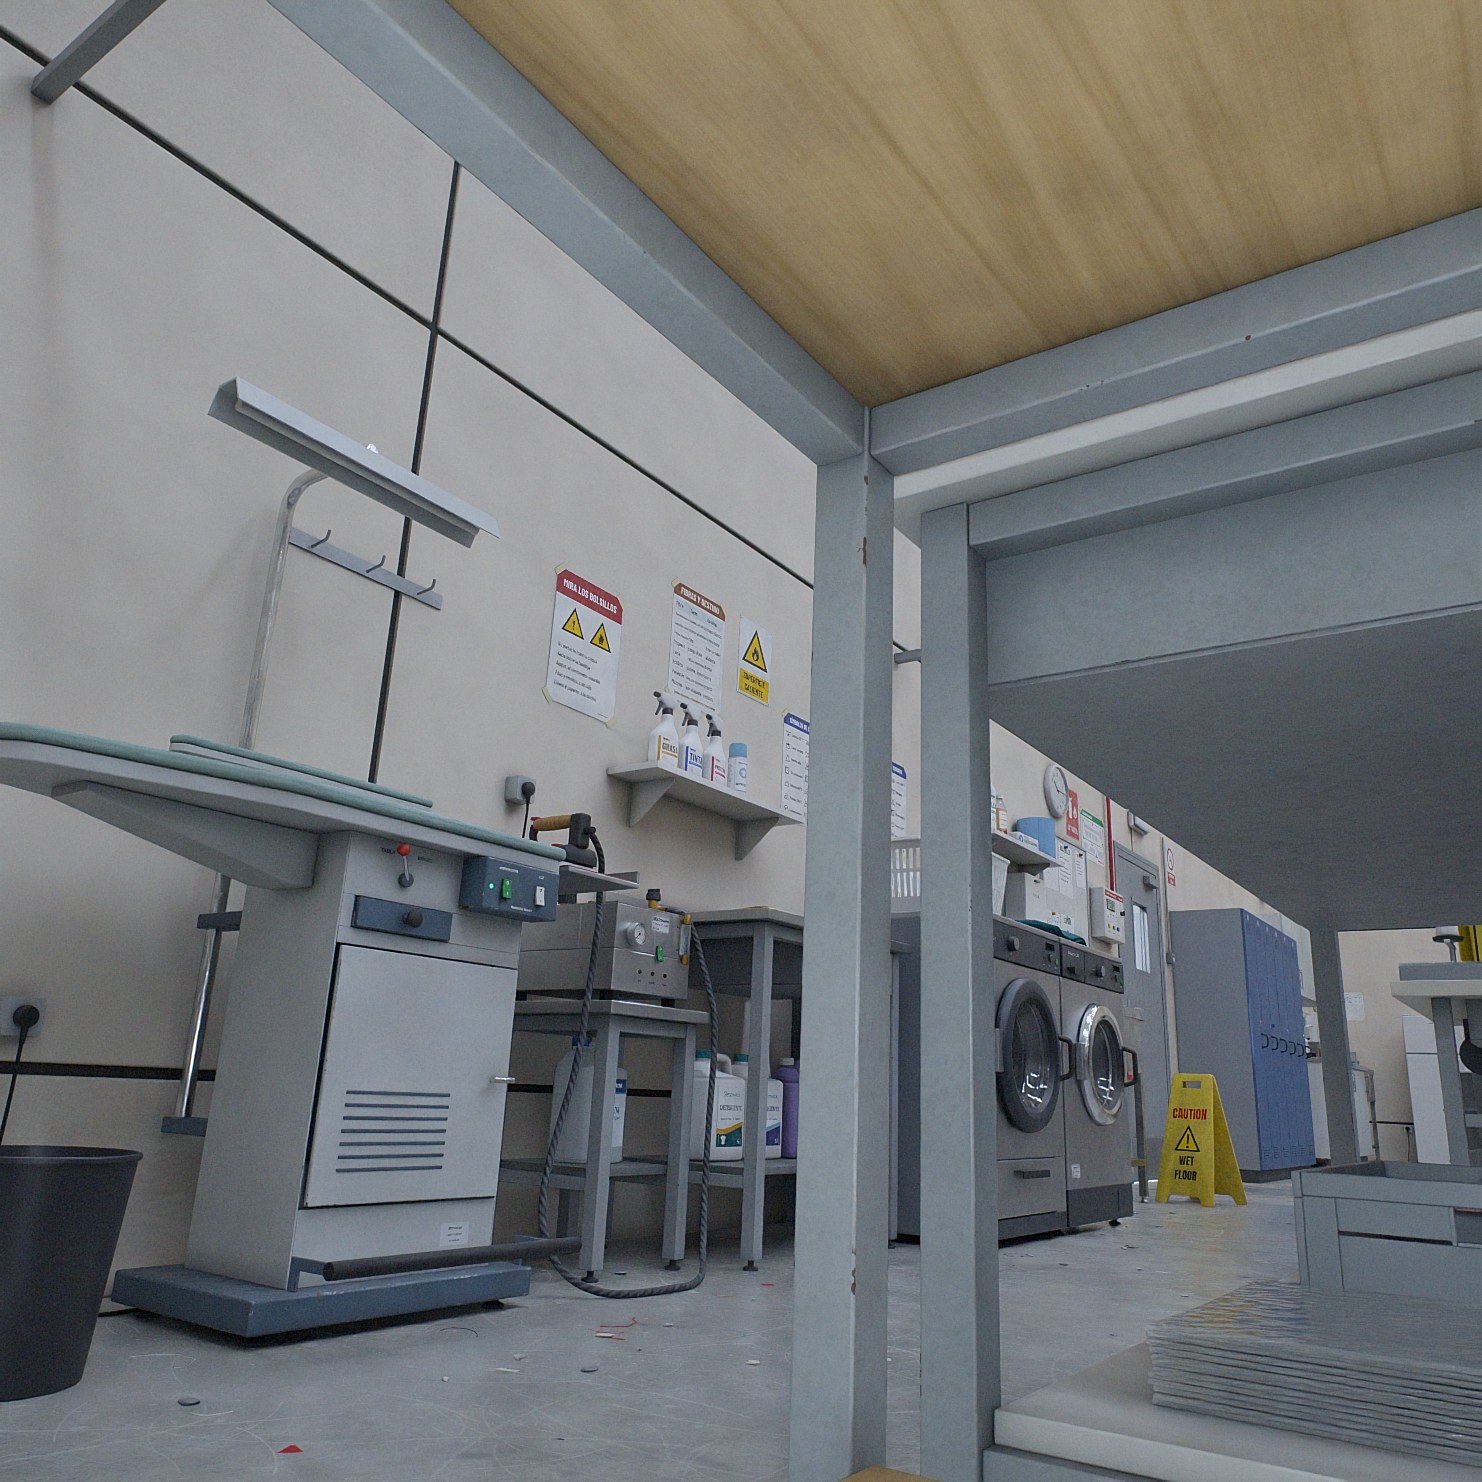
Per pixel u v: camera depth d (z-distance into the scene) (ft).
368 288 10.029
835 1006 2.233
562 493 11.740
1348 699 2.884
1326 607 2.508
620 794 11.872
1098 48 1.687
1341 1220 3.289
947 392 2.464
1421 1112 37.576
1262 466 2.554
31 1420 4.723
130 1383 5.337
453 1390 5.467
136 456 8.122
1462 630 2.451
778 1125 11.312
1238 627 2.606
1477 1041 9.316
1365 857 4.611
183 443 8.425
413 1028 7.292
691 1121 10.456
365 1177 6.874
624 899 11.536
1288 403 2.507
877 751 2.400
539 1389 5.554
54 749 5.916
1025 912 19.344
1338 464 2.499
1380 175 1.891
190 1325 6.591
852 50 1.708
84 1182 5.253
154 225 8.459
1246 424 2.590
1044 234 2.052
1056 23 1.651
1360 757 3.342
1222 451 2.616
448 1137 7.404
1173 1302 8.918
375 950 7.138
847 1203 2.115
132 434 8.119
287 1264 6.457
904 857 16.799
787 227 2.063
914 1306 8.240
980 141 1.860
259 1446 4.526
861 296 2.232
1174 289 2.175
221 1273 6.765
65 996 7.287
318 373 9.478
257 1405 5.078
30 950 7.156
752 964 10.256
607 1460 4.547
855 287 2.208
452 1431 4.831
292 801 6.668
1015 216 2.013
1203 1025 26.428
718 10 1.655
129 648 7.906
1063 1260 11.062
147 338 8.302
